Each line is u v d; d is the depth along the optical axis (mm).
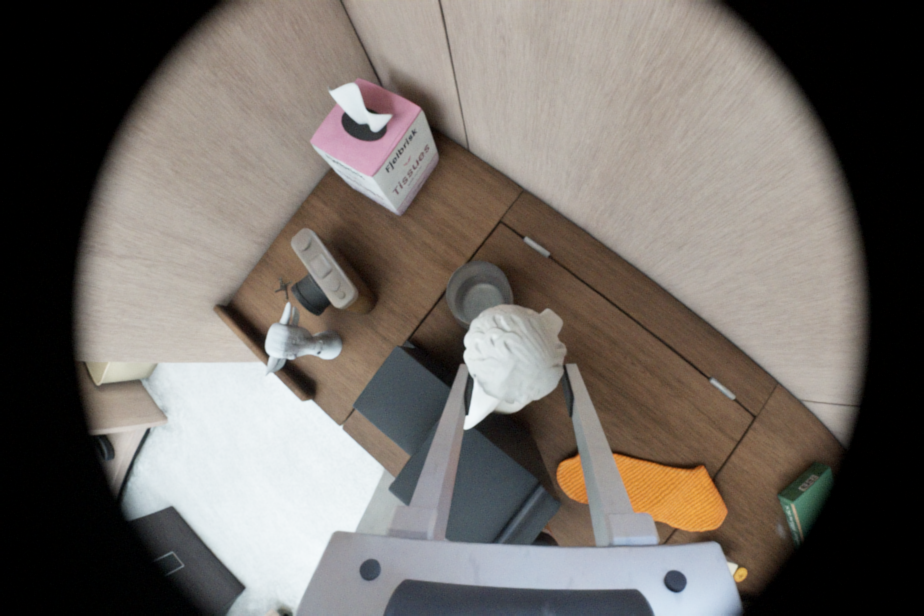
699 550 89
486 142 489
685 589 79
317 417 1303
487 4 265
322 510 1261
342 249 549
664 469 458
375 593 87
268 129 431
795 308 315
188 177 378
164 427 1368
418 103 521
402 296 530
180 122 328
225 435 1335
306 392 508
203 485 1322
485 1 263
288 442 1304
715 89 200
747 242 296
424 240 536
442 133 562
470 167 542
